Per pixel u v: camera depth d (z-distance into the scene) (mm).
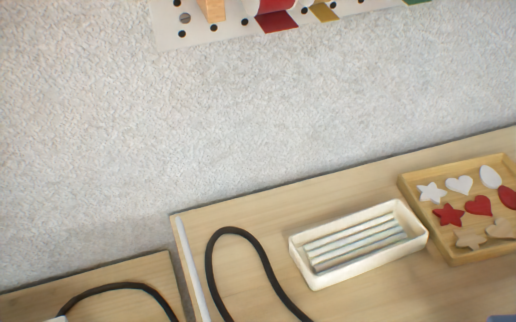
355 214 522
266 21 351
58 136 477
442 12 526
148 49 451
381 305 469
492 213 540
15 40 411
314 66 518
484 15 546
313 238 518
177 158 536
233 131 537
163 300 535
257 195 577
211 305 476
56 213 531
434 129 633
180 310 531
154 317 527
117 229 571
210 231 541
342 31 503
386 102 580
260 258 509
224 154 553
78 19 416
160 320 524
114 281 561
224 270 504
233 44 474
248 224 546
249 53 485
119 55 446
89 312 534
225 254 519
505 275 488
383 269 498
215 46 470
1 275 560
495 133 640
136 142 508
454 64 576
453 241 515
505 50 588
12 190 497
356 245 508
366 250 503
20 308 540
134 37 441
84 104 465
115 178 527
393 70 554
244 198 575
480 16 545
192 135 524
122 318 527
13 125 456
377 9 454
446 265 499
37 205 517
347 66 531
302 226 542
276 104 533
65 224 544
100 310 535
